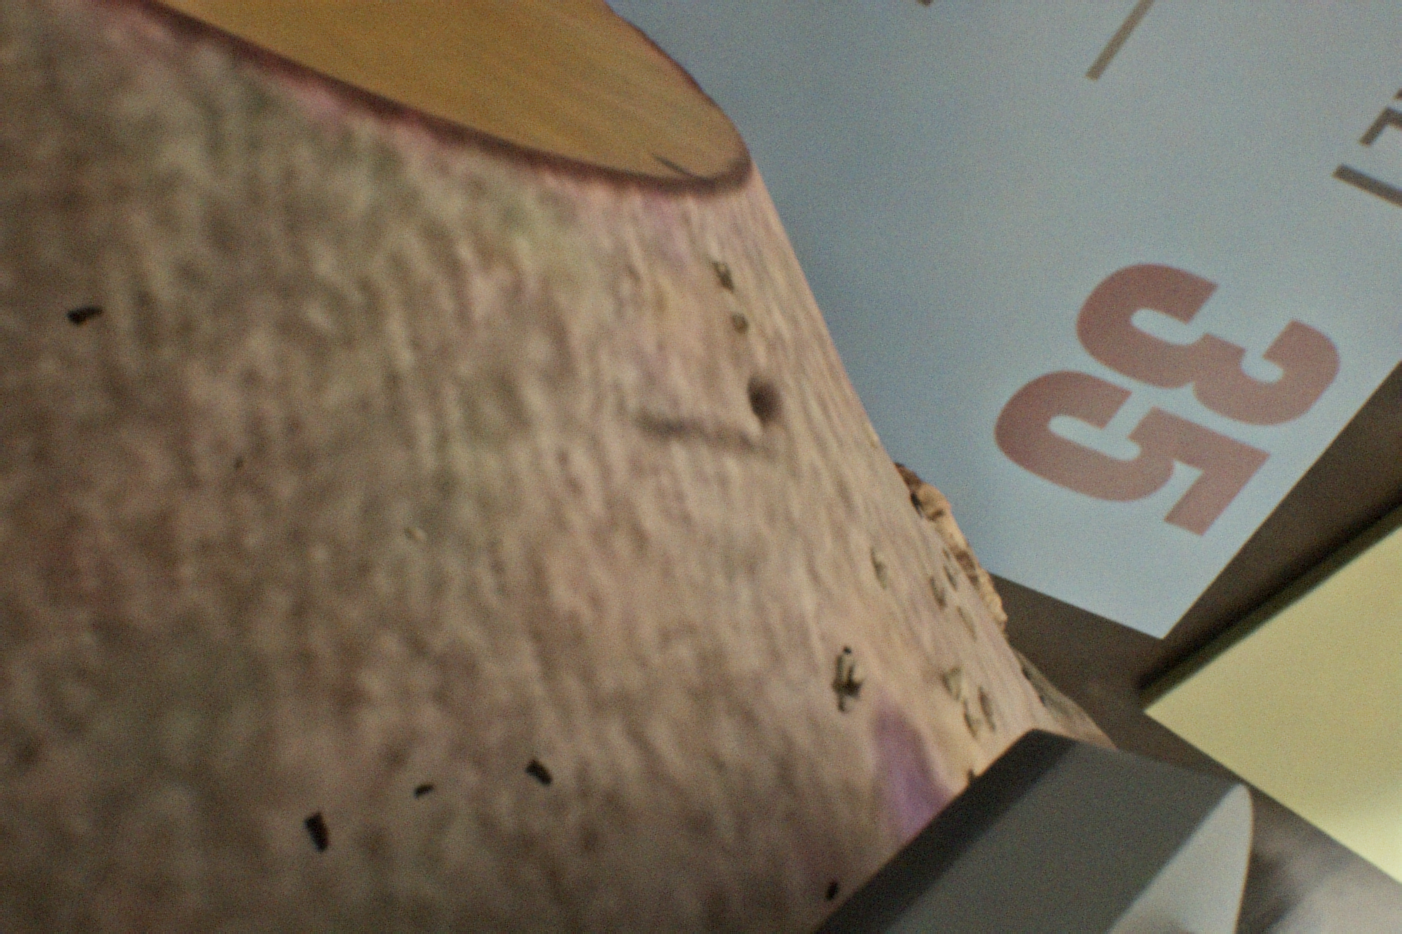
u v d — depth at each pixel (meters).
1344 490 0.241
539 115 0.111
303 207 0.098
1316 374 0.232
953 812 0.101
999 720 0.128
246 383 0.097
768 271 0.118
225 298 0.097
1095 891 0.097
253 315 0.097
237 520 0.097
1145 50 0.215
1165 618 0.247
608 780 0.103
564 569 0.103
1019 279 0.227
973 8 0.213
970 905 0.096
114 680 0.096
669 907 0.104
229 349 0.097
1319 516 0.243
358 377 0.099
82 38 0.096
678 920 0.104
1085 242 0.225
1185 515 0.240
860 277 0.227
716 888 0.106
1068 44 0.214
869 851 0.112
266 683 0.097
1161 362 0.231
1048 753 0.106
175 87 0.097
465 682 0.100
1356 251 0.225
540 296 0.103
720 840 0.106
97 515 0.096
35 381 0.095
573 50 0.126
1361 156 0.219
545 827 0.101
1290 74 0.215
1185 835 0.101
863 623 0.115
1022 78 0.216
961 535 0.151
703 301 0.111
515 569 0.101
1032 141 0.219
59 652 0.096
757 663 0.109
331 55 0.103
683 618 0.106
